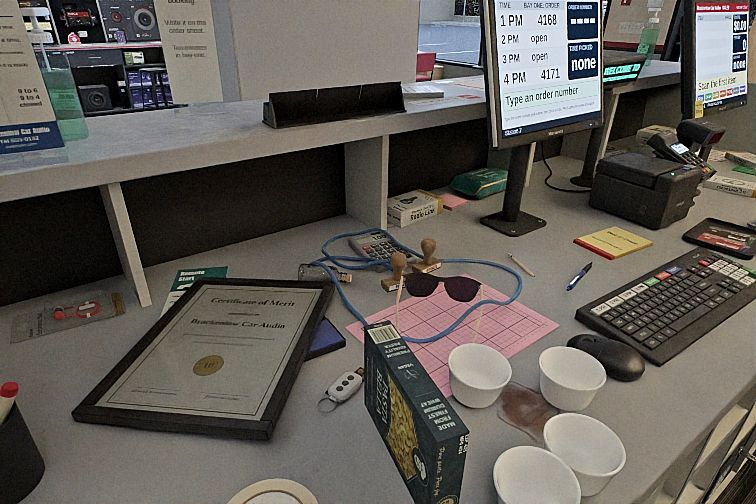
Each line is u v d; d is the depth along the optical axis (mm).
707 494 1325
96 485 540
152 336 747
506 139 933
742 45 1531
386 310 843
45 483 541
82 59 5863
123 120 919
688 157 1230
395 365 523
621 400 662
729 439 1112
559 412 641
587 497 532
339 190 1208
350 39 2099
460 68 8171
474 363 679
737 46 1511
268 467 562
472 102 1121
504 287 921
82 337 773
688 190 1150
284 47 1940
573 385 673
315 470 559
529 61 935
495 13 862
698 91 1395
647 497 566
